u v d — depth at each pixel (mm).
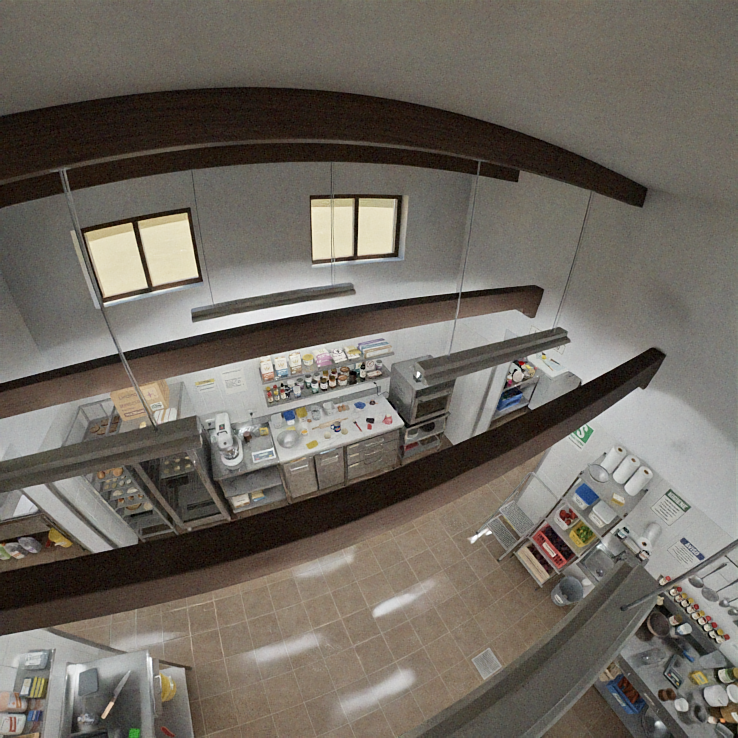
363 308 1912
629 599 561
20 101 327
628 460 1881
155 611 2259
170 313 2392
